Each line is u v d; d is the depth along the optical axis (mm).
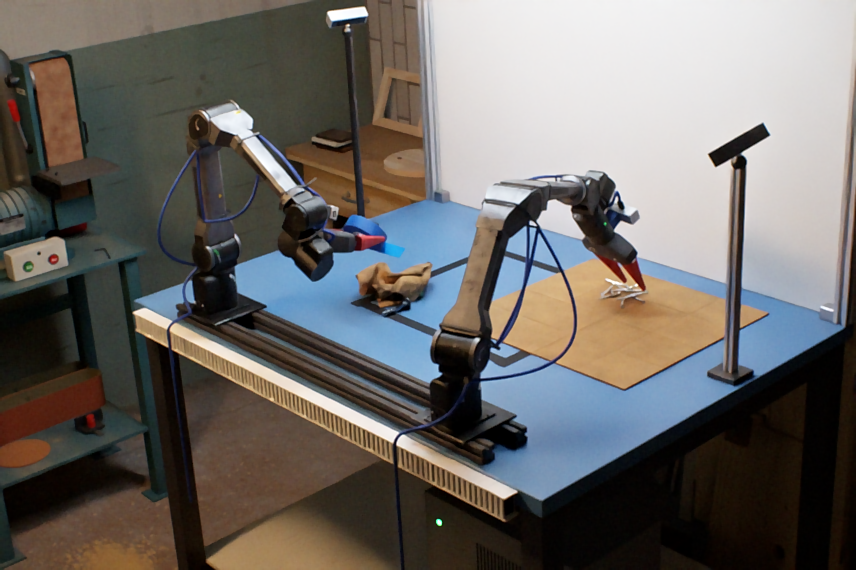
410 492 3403
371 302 2846
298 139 4581
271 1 4364
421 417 2288
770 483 3254
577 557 2589
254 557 3171
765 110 2640
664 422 2304
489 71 3178
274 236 4621
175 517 3115
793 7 2526
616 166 2971
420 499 3370
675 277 2888
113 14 4010
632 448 2228
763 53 2604
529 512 2142
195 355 2728
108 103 4076
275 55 4429
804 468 2757
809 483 2759
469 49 3206
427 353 2603
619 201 2641
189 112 4270
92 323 4239
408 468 2289
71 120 3575
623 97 2897
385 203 4168
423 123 3363
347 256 3100
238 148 2542
